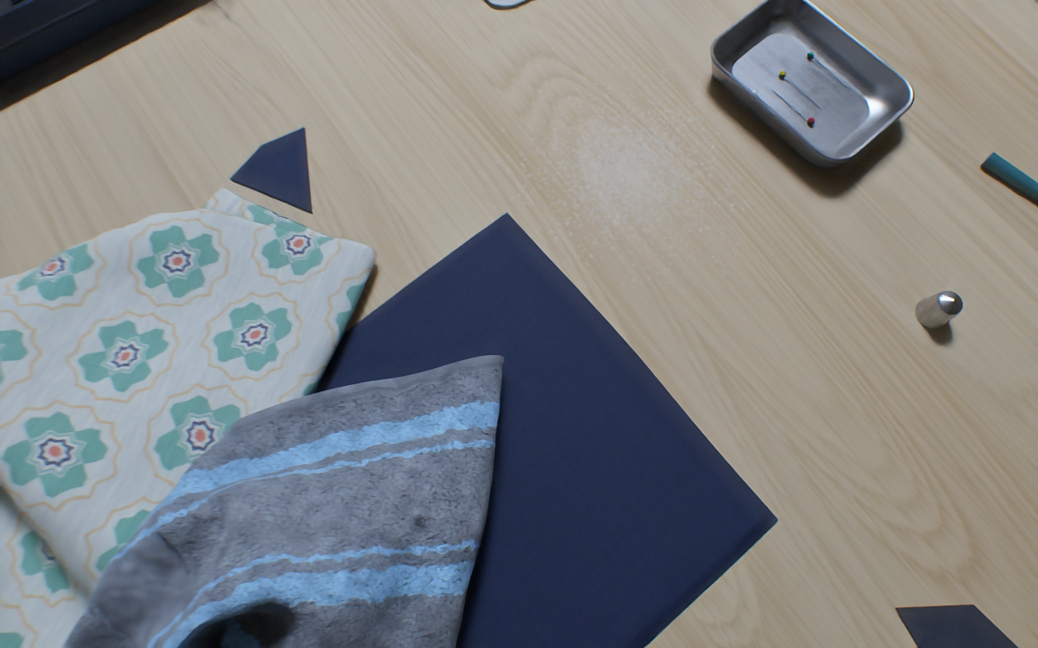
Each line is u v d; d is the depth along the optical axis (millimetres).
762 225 417
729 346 392
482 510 337
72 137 435
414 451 342
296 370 366
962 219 419
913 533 359
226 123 439
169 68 453
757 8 443
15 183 424
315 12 468
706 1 473
